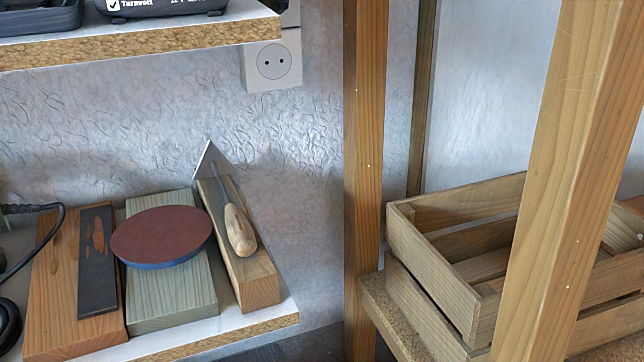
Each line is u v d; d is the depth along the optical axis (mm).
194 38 383
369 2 617
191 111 731
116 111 694
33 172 692
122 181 743
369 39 640
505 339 458
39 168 692
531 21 801
